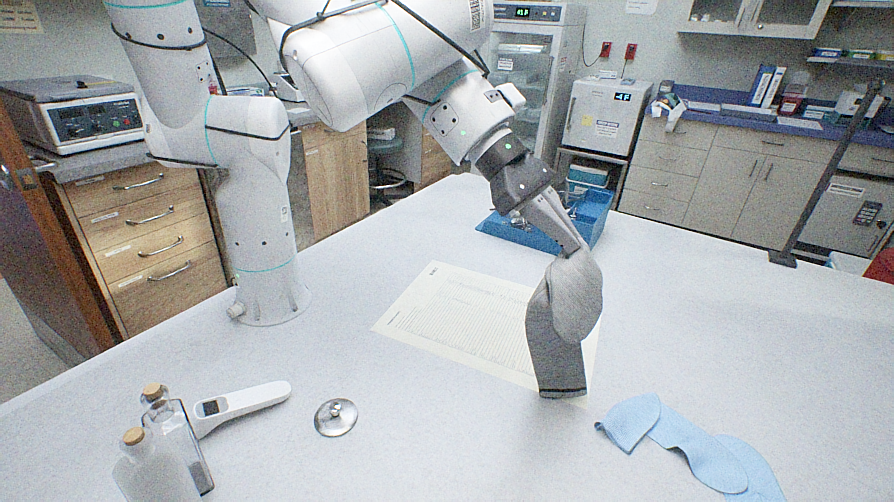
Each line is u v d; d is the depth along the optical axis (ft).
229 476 1.807
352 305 2.875
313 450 1.929
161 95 1.935
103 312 5.498
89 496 1.711
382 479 1.825
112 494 1.721
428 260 3.434
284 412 2.101
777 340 2.748
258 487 1.772
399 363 2.425
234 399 2.016
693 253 3.734
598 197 3.964
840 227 8.338
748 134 8.467
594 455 1.969
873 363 2.597
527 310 1.774
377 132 9.631
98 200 4.807
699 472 1.907
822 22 8.592
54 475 1.779
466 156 1.696
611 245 3.798
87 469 1.807
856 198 8.031
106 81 5.118
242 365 2.360
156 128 2.055
